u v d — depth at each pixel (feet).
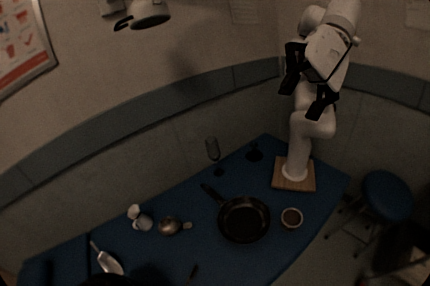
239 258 1.318
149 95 1.948
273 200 1.849
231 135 3.262
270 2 2.362
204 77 2.298
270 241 1.403
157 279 1.190
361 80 1.813
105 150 1.923
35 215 1.393
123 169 2.198
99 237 1.658
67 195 1.727
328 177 1.886
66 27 1.019
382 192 1.417
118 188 2.256
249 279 1.104
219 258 1.356
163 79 2.029
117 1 1.179
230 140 3.308
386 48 1.229
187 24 1.844
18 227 1.163
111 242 1.597
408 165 1.436
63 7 0.877
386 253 1.538
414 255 0.684
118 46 1.502
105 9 1.153
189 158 2.877
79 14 1.039
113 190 2.212
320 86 0.789
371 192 1.522
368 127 2.048
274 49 2.957
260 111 3.493
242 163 2.576
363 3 1.148
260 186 2.094
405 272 0.649
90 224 2.125
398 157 1.608
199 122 2.679
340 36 0.585
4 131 0.886
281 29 2.711
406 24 0.773
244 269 1.205
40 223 1.470
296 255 1.194
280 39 2.881
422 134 1.116
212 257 1.377
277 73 3.211
